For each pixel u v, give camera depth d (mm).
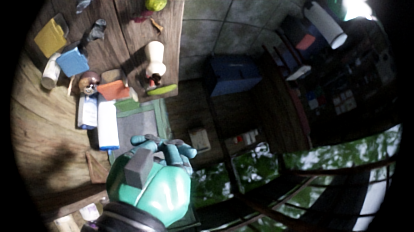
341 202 473
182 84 2242
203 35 1347
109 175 86
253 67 1862
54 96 234
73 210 91
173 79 658
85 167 389
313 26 1259
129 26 269
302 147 1408
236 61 1812
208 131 2080
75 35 168
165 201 81
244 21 1224
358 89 1222
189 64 1852
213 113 2179
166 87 681
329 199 693
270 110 1993
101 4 146
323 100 2229
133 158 81
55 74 163
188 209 676
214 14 1065
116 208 52
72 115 376
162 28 324
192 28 1196
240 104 2399
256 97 2295
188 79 2285
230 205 1727
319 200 820
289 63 2625
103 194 256
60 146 244
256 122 2352
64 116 309
